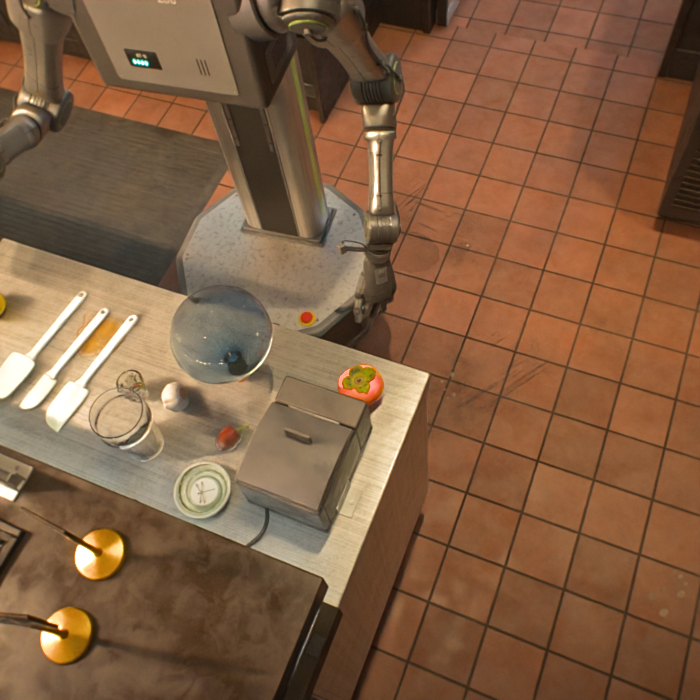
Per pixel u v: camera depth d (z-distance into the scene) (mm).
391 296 1871
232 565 868
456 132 2575
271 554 1166
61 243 2527
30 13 1388
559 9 2809
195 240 2143
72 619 849
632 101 2554
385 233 1699
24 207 2622
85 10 1294
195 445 1268
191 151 2662
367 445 1234
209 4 1197
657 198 2352
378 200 1678
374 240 1709
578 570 1850
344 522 1177
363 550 1174
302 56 2484
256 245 2111
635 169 2416
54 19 1406
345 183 2521
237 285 2053
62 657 832
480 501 1958
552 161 2468
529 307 2217
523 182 2440
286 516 1174
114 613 856
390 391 1276
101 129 2767
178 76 1367
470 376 2131
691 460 1948
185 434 1280
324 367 1312
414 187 2480
